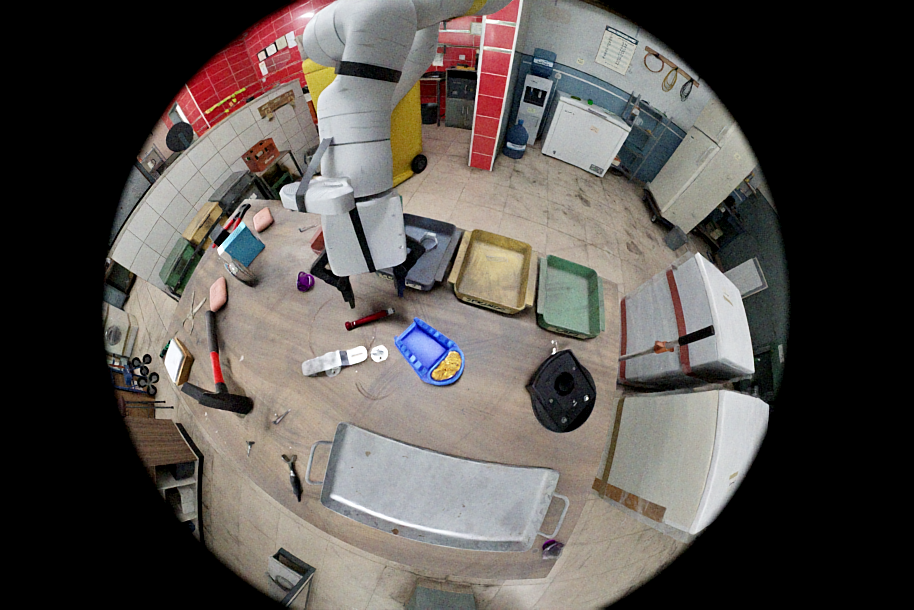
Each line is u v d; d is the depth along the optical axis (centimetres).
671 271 68.8
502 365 33.4
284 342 33.6
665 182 143.9
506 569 17.7
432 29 15.2
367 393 30.9
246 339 33.2
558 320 36.2
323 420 28.8
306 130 161.9
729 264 143.7
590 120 142.3
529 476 25.8
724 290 44.3
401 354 33.8
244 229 34.4
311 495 22.9
